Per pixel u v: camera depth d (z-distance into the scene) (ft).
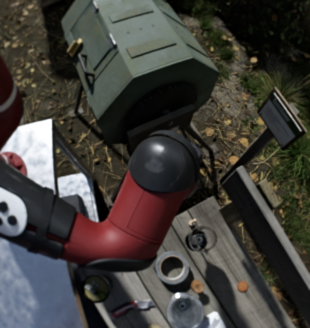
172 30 2.825
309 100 7.594
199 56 3.007
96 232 0.927
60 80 5.910
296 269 1.736
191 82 3.239
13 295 2.008
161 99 3.039
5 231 0.688
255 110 6.965
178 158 1.009
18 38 6.120
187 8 7.733
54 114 5.620
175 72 2.825
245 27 7.773
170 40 2.737
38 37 6.216
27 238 0.732
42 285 2.159
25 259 2.203
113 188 5.382
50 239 0.781
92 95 2.783
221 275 2.753
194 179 1.133
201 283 2.493
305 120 7.250
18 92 1.599
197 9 7.974
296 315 5.204
